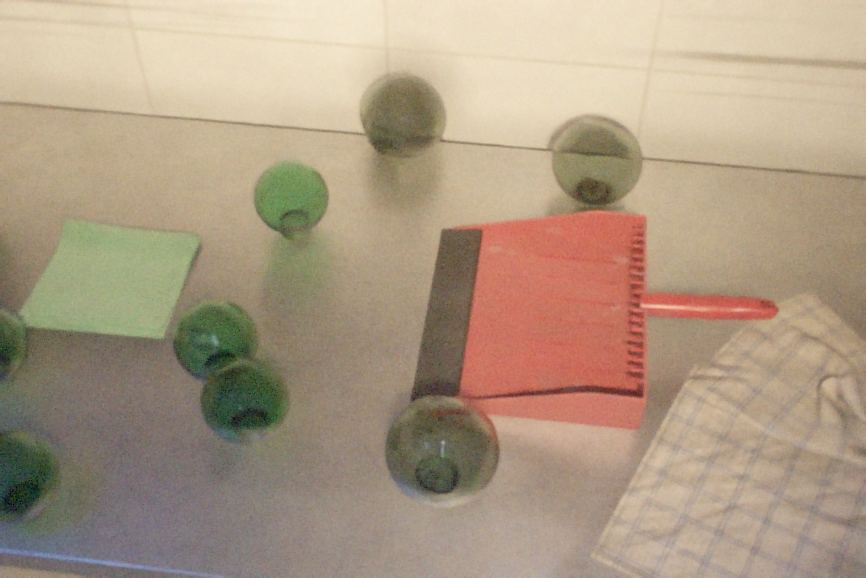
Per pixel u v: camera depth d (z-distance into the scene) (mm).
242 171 1242
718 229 1185
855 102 1210
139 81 1317
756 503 952
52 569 929
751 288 1126
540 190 1225
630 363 1054
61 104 1361
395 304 1107
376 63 1253
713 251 1162
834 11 1129
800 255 1159
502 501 953
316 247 1161
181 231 1164
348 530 933
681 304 1038
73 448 987
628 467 978
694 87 1222
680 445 993
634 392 1031
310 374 1046
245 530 932
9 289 1117
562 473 973
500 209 1203
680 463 980
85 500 951
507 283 1123
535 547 923
